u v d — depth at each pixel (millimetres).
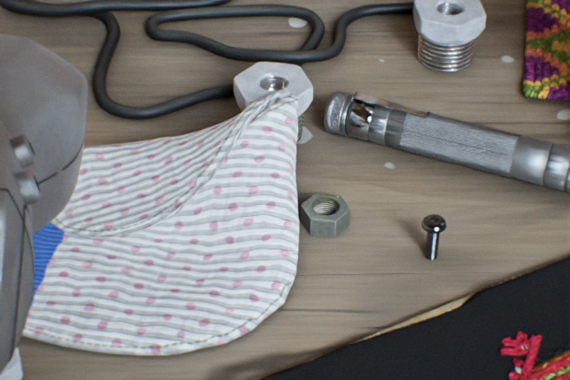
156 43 677
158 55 668
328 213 575
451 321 522
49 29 685
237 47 675
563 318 524
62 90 314
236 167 563
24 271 234
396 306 535
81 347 513
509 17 699
